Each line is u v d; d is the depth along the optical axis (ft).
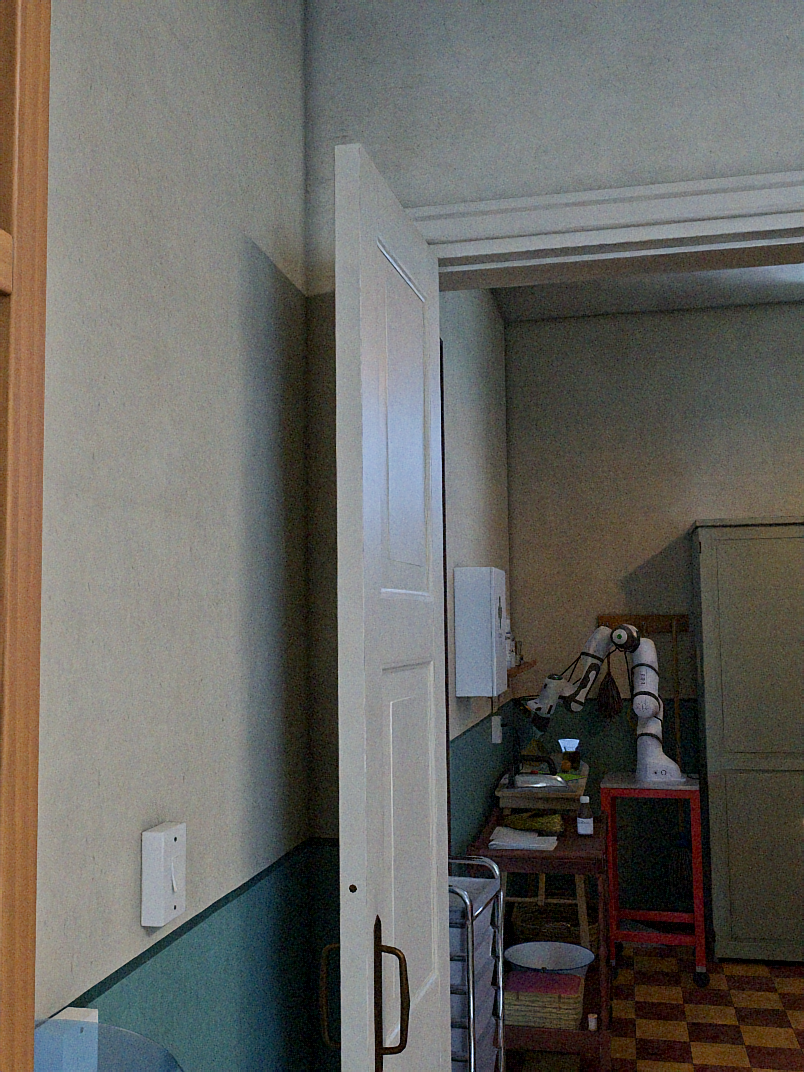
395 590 5.356
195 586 4.840
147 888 4.200
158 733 4.412
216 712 5.042
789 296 17.395
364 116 6.744
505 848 11.681
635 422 18.060
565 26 6.515
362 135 6.737
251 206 5.750
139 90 4.419
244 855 5.350
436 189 6.604
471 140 6.582
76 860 3.729
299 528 6.432
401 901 5.220
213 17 5.278
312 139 6.806
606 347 18.267
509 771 14.145
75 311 3.838
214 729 5.012
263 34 6.040
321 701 6.494
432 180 6.615
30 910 1.296
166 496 4.560
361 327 4.863
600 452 18.143
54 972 3.566
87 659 3.848
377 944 4.747
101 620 3.960
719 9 6.324
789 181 6.070
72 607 3.754
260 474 5.763
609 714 17.442
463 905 8.394
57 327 3.711
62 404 3.729
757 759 15.635
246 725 5.434
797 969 15.216
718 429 17.762
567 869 11.316
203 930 4.812
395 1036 5.019
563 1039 11.178
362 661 4.731
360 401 4.831
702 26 6.337
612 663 17.817
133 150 4.346
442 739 6.185
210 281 5.133
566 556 18.122
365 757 4.696
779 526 15.836
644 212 6.265
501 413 17.810
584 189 6.408
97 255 4.015
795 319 17.645
